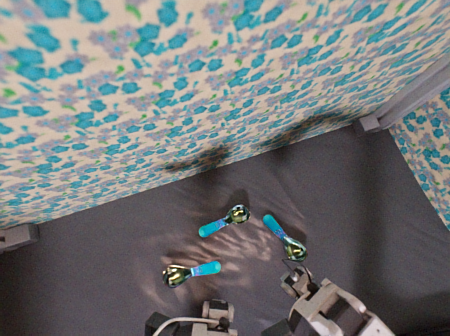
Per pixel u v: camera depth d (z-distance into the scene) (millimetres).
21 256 642
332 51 383
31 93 279
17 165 393
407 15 375
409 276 655
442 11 402
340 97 545
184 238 660
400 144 722
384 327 345
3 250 621
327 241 668
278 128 588
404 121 690
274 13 282
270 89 420
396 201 696
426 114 635
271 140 648
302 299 408
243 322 620
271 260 653
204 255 651
